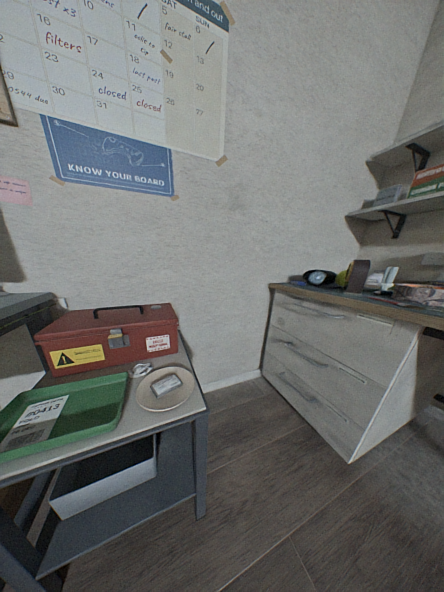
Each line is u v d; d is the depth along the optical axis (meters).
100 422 0.270
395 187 0.716
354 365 0.475
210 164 0.529
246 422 0.696
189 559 0.376
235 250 0.662
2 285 0.439
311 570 0.366
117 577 0.353
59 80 0.364
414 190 0.671
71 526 0.335
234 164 0.556
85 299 0.521
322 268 0.892
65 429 0.258
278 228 0.704
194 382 0.353
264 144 0.571
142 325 0.404
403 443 0.629
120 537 0.403
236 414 0.731
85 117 0.396
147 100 0.426
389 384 0.405
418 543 0.404
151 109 0.435
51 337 0.337
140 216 0.504
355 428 0.487
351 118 0.664
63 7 0.336
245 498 0.474
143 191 0.486
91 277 0.508
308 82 0.559
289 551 0.389
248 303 0.777
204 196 0.553
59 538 0.320
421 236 0.736
